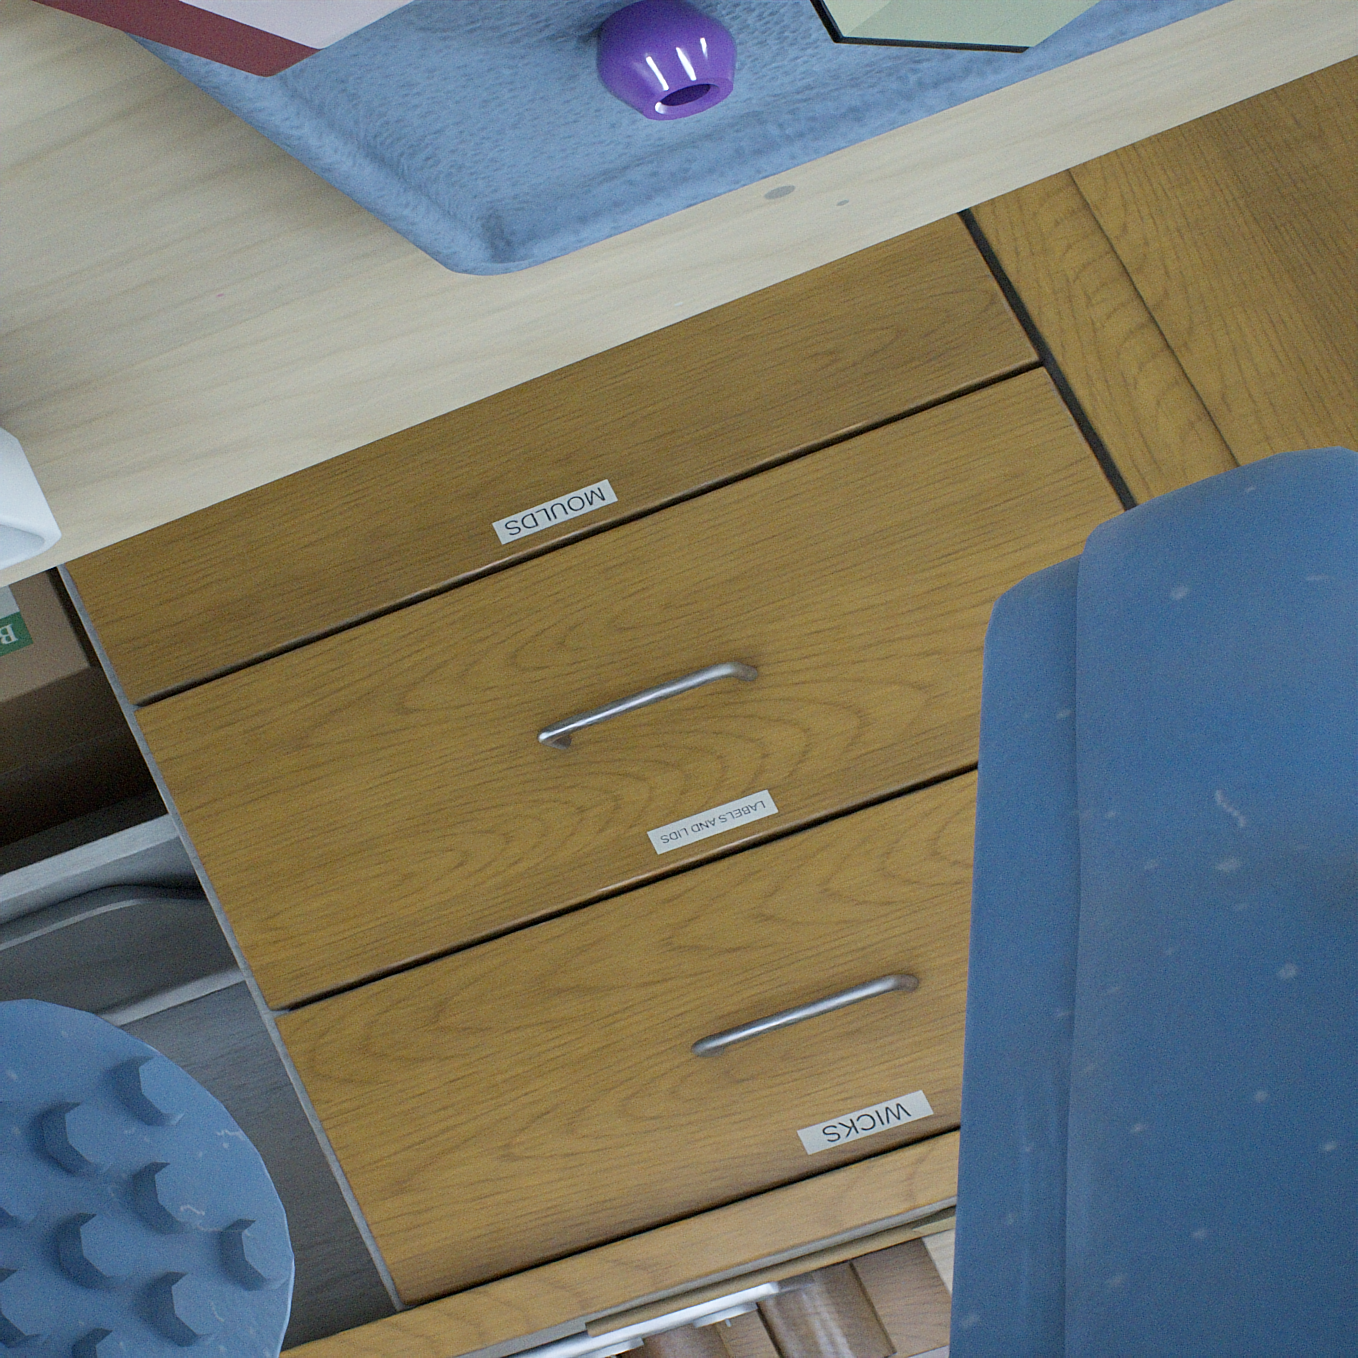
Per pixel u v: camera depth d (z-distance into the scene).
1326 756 0.075
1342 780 0.074
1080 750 0.079
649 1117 1.762
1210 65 0.560
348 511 1.869
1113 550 0.086
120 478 0.596
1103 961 0.072
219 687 1.874
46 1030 0.110
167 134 0.457
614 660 1.808
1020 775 0.081
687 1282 1.705
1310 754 0.075
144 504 0.615
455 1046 1.800
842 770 1.761
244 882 1.851
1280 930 0.069
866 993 1.699
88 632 1.926
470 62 0.454
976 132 0.557
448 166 0.488
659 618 1.805
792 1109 1.740
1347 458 0.086
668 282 0.584
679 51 0.447
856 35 0.285
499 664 1.828
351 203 0.502
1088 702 0.080
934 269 1.791
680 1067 1.761
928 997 1.729
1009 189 0.591
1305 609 0.079
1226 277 1.740
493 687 1.826
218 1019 2.469
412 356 0.580
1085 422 1.774
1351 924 0.068
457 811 1.821
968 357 1.777
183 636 1.886
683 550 1.807
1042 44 0.504
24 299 0.500
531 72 0.464
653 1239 1.712
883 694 1.761
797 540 1.789
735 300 1.821
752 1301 1.994
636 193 0.515
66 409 0.552
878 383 1.790
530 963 1.795
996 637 0.087
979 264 1.784
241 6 0.188
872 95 0.508
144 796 2.516
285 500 1.881
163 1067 0.113
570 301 0.577
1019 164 0.580
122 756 2.266
